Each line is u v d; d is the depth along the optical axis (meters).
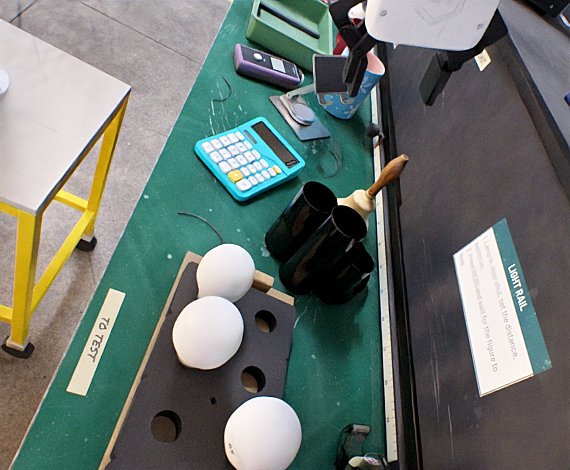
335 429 0.538
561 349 0.397
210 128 0.753
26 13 1.837
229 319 0.410
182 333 0.408
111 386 0.450
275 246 0.642
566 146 0.495
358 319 0.659
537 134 0.529
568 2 0.915
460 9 0.348
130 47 2.025
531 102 0.553
